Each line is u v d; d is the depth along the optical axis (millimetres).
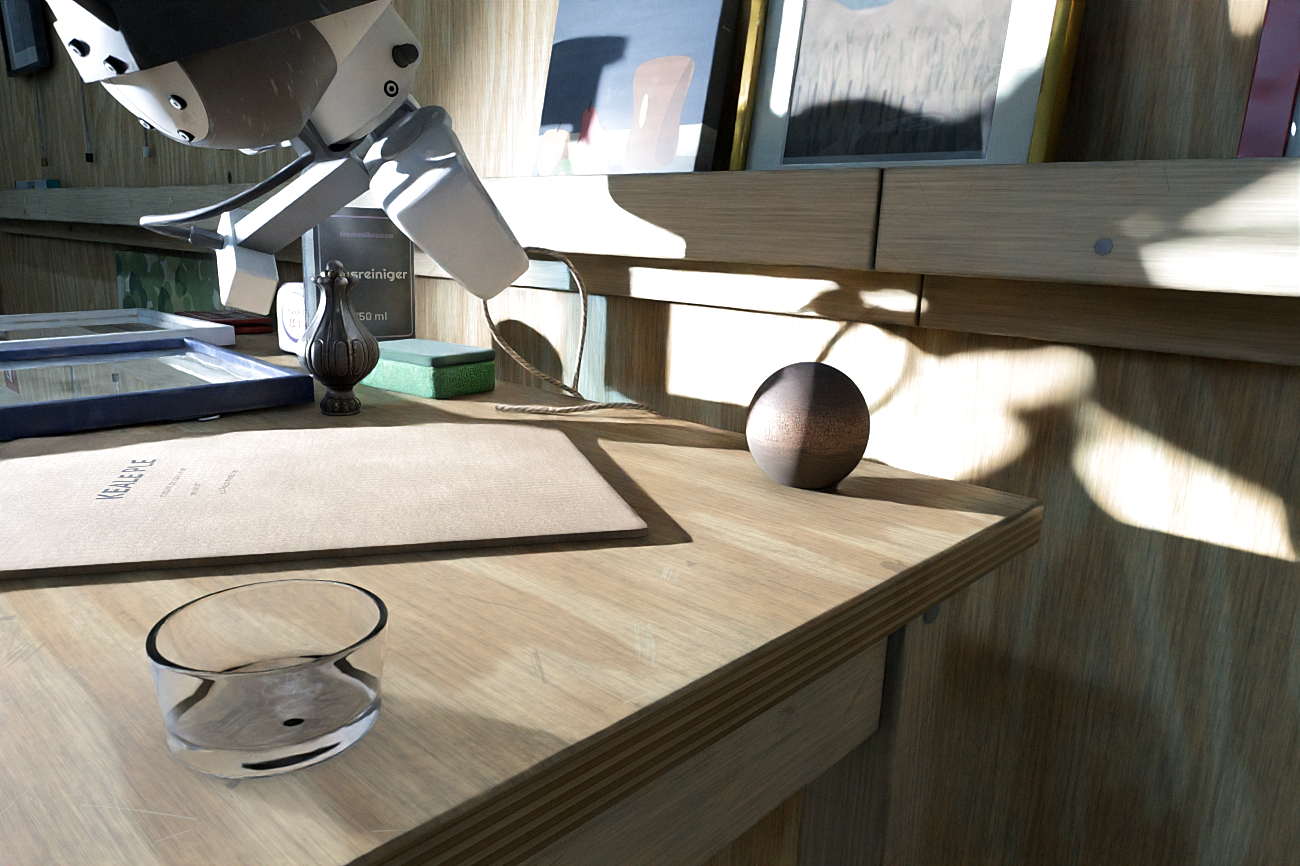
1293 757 466
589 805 225
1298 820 468
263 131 352
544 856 273
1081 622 531
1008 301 513
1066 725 546
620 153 677
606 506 399
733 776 347
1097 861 544
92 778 200
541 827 213
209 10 305
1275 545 458
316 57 346
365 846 181
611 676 254
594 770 224
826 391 430
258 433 510
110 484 406
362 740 218
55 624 274
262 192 483
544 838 214
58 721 222
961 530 395
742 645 276
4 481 404
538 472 451
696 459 503
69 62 1666
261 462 449
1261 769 477
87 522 355
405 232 466
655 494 433
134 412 528
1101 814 539
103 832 183
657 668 260
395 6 925
